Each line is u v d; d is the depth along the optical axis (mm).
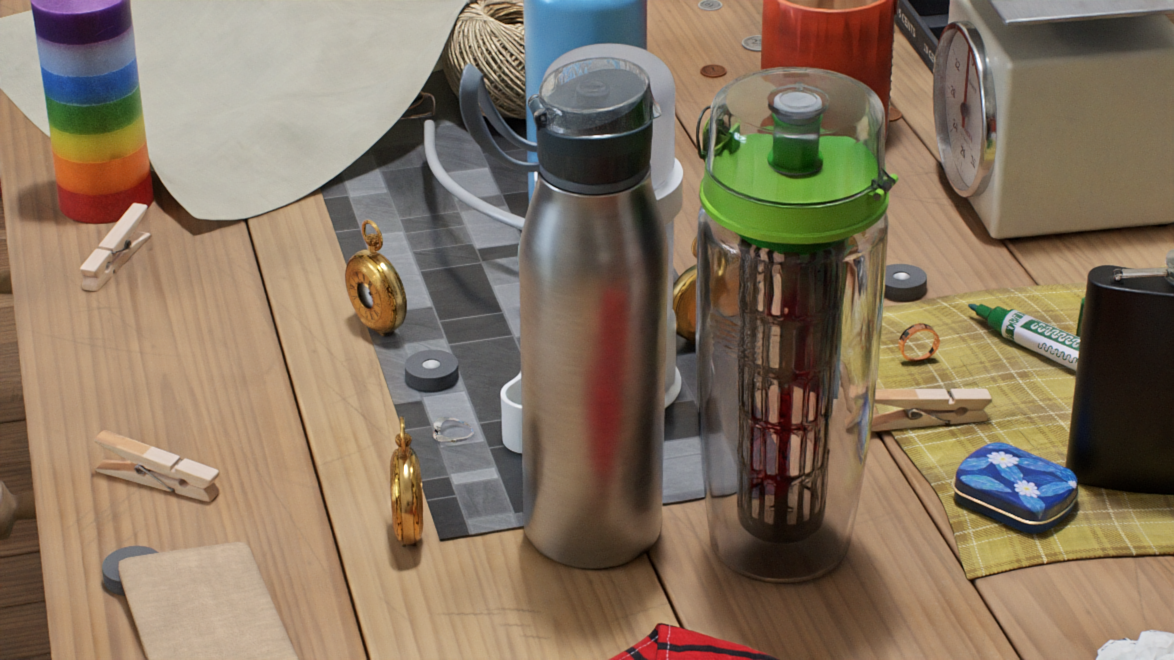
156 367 1385
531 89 1438
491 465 1297
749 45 1736
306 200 1551
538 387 1169
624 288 1127
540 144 1108
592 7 1389
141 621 1176
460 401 1349
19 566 2444
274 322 1436
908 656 1162
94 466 1302
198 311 1436
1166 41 1449
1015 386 1358
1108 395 1243
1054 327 1378
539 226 1126
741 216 1095
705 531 1248
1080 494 1270
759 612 1191
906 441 1310
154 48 1737
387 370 1377
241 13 1729
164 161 1595
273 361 1389
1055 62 1431
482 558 1231
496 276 1464
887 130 1626
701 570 1220
